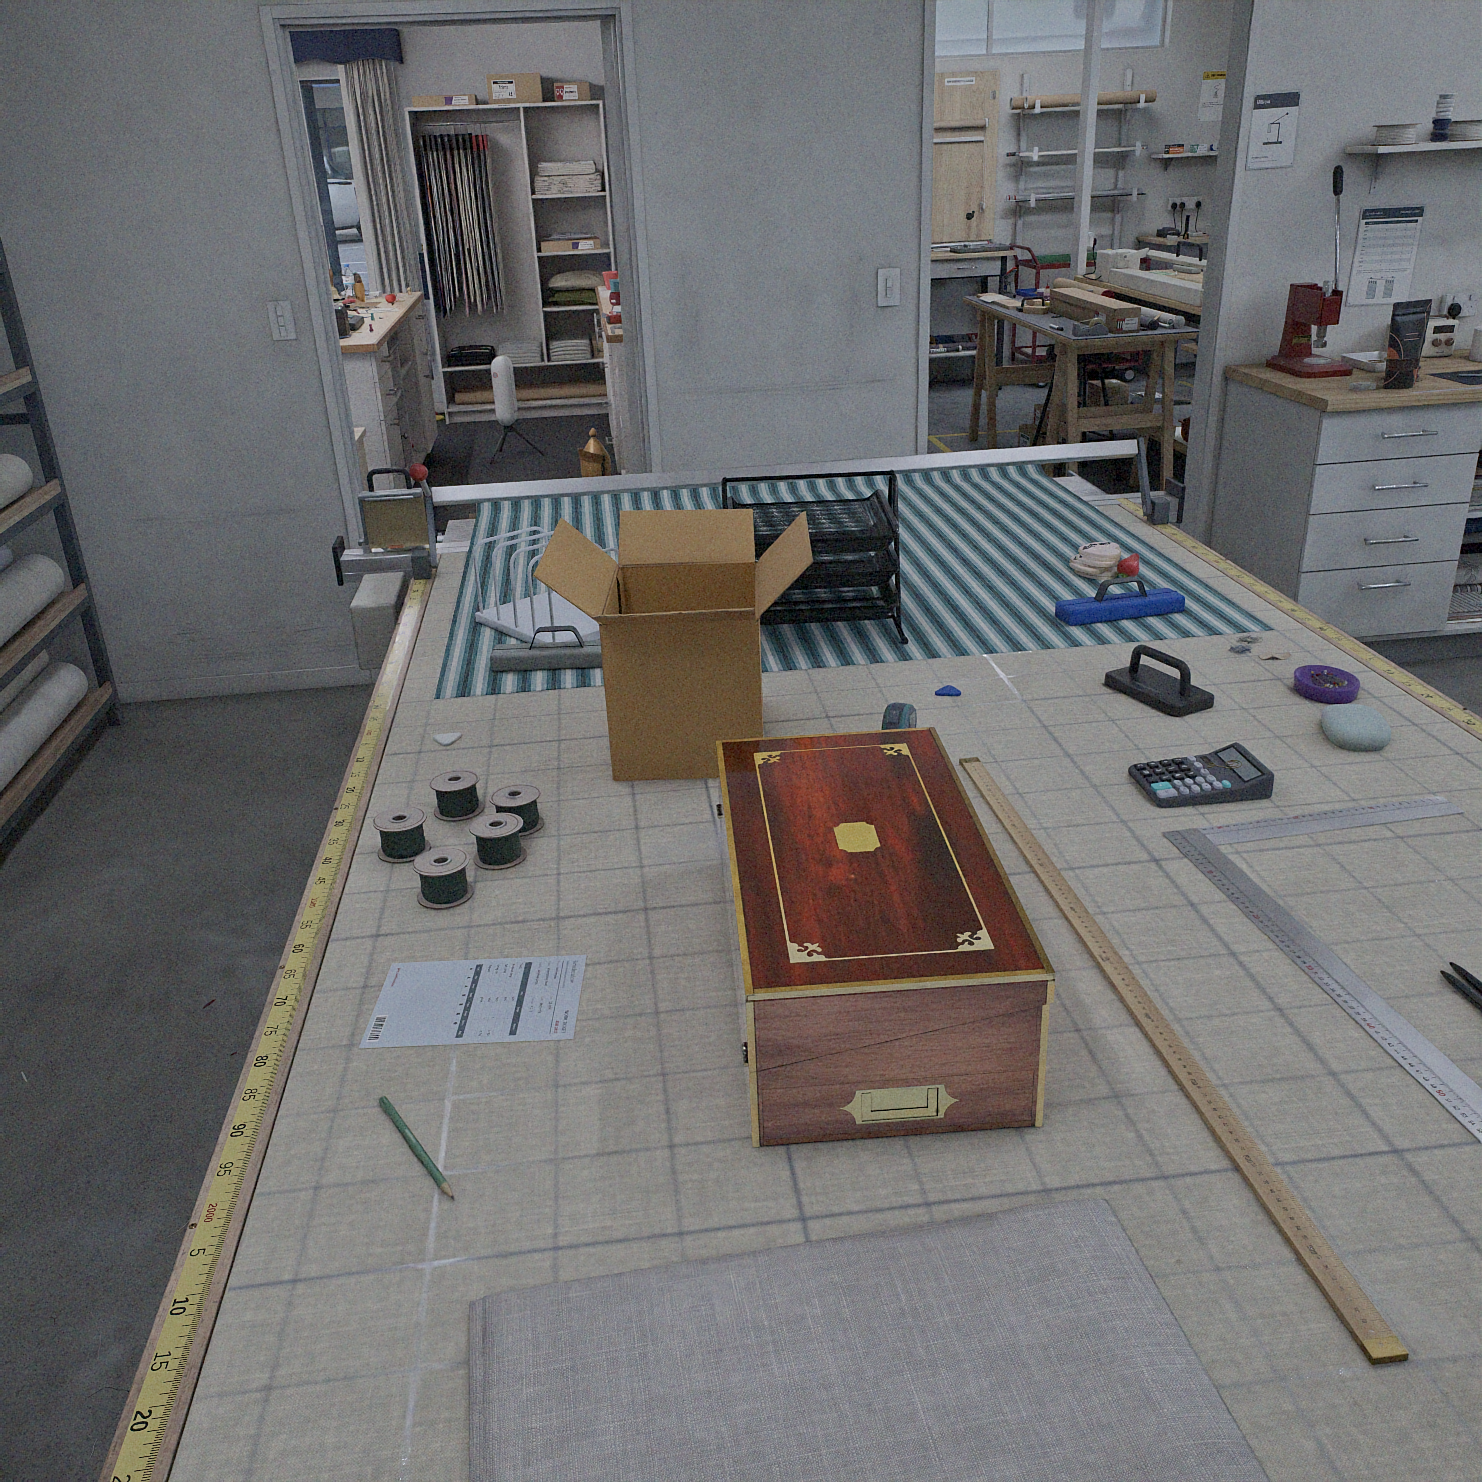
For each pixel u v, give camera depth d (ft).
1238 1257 3.392
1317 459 13.461
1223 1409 2.975
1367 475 13.589
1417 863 5.100
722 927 4.887
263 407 14.113
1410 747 6.013
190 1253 3.554
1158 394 25.154
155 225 13.311
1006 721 6.457
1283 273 14.786
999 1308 3.250
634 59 13.178
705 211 13.836
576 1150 3.844
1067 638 7.443
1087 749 6.133
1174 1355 3.093
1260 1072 4.034
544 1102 4.041
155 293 13.557
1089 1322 3.176
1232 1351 3.139
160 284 13.529
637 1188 3.695
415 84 28.213
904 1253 3.420
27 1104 8.811
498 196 29.227
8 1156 8.361
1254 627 7.474
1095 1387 3.024
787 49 13.324
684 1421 3.005
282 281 13.645
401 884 5.272
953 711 6.594
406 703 6.986
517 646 7.409
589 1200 3.662
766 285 14.199
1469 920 4.734
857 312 14.420
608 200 28.170
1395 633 14.356
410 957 4.794
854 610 7.302
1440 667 14.546
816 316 14.387
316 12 12.718
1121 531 9.305
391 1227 3.604
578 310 30.362
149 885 11.376
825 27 13.286
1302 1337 3.168
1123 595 7.764
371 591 9.053
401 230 29.012
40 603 12.990
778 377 14.600
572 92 27.852
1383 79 14.098
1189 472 15.871
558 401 29.809
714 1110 3.975
